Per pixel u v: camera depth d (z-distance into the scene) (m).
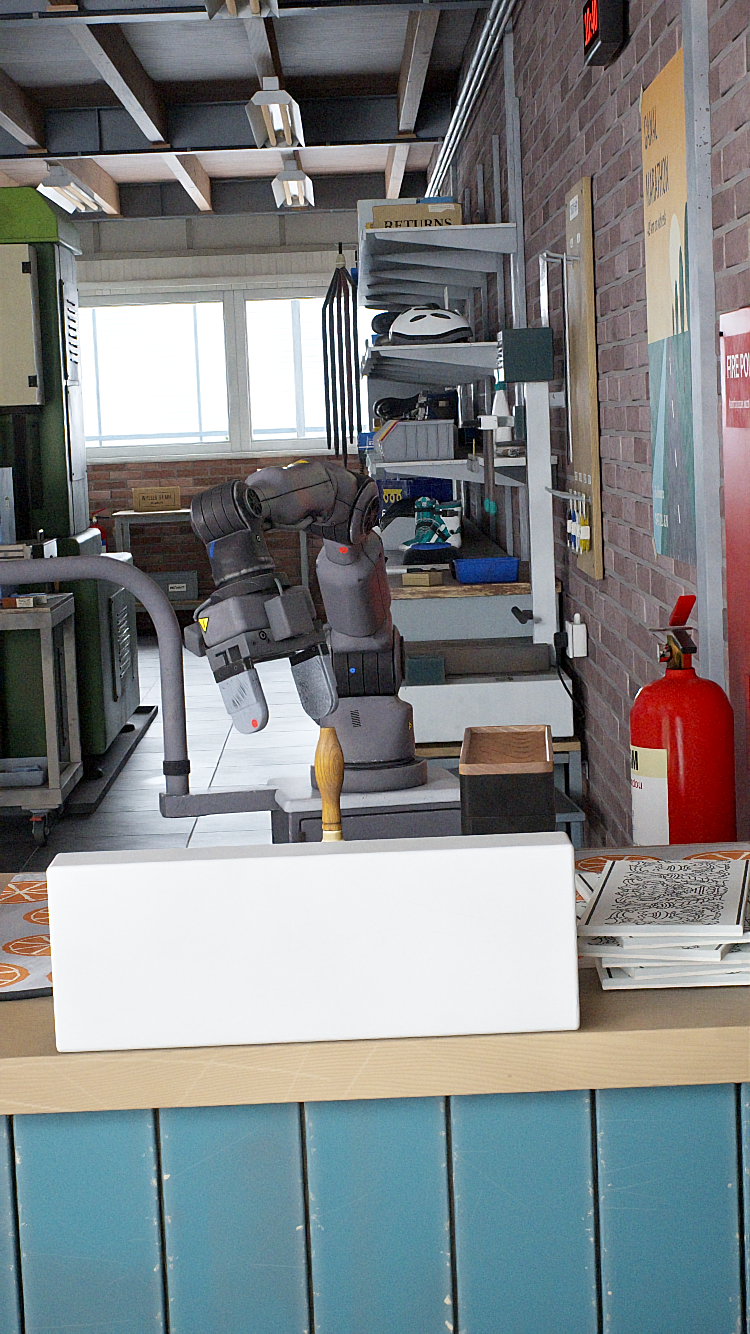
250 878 1.625
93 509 15.890
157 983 1.632
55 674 8.568
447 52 10.372
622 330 4.868
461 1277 1.691
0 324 9.075
